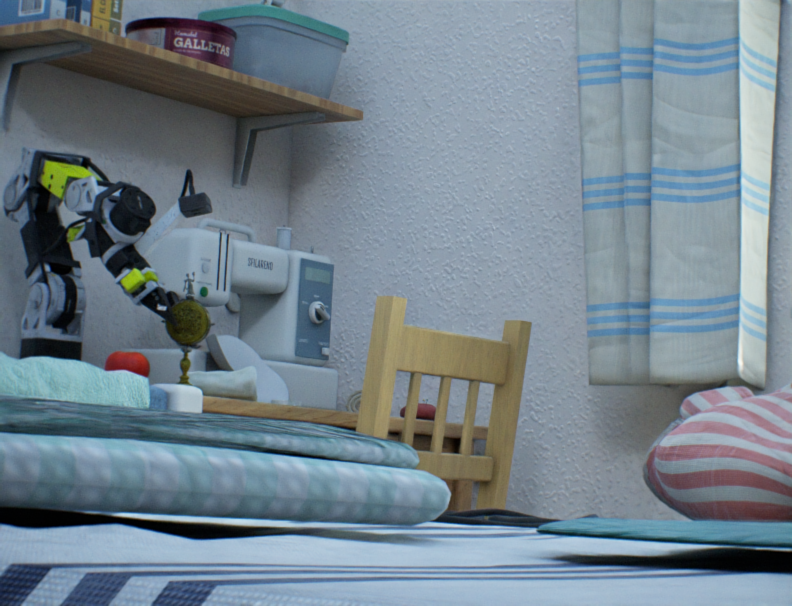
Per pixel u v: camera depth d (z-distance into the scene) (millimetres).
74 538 529
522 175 3653
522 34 3693
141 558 446
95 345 3492
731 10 3264
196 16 3734
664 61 3257
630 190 3284
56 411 632
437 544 699
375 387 2957
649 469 1430
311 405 3477
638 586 446
